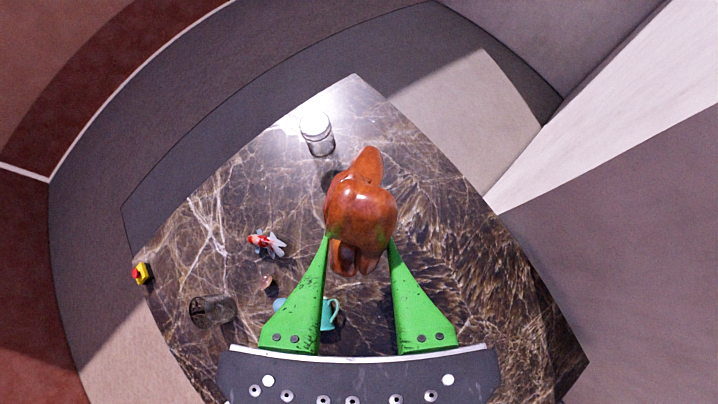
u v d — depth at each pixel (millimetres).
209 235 724
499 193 1116
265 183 761
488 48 1967
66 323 1319
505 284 648
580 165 403
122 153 1833
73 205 1721
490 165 1615
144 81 2139
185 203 758
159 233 733
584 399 744
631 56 486
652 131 185
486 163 1619
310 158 776
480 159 1629
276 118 1777
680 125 133
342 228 124
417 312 116
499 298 638
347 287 673
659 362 262
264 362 87
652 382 289
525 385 543
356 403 73
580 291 533
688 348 182
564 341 569
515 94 1794
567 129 773
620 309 378
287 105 1805
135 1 1499
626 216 291
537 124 1706
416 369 85
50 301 1291
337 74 1871
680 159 150
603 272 411
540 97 1792
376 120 804
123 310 1394
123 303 1411
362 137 788
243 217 735
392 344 624
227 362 85
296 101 1811
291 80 1879
